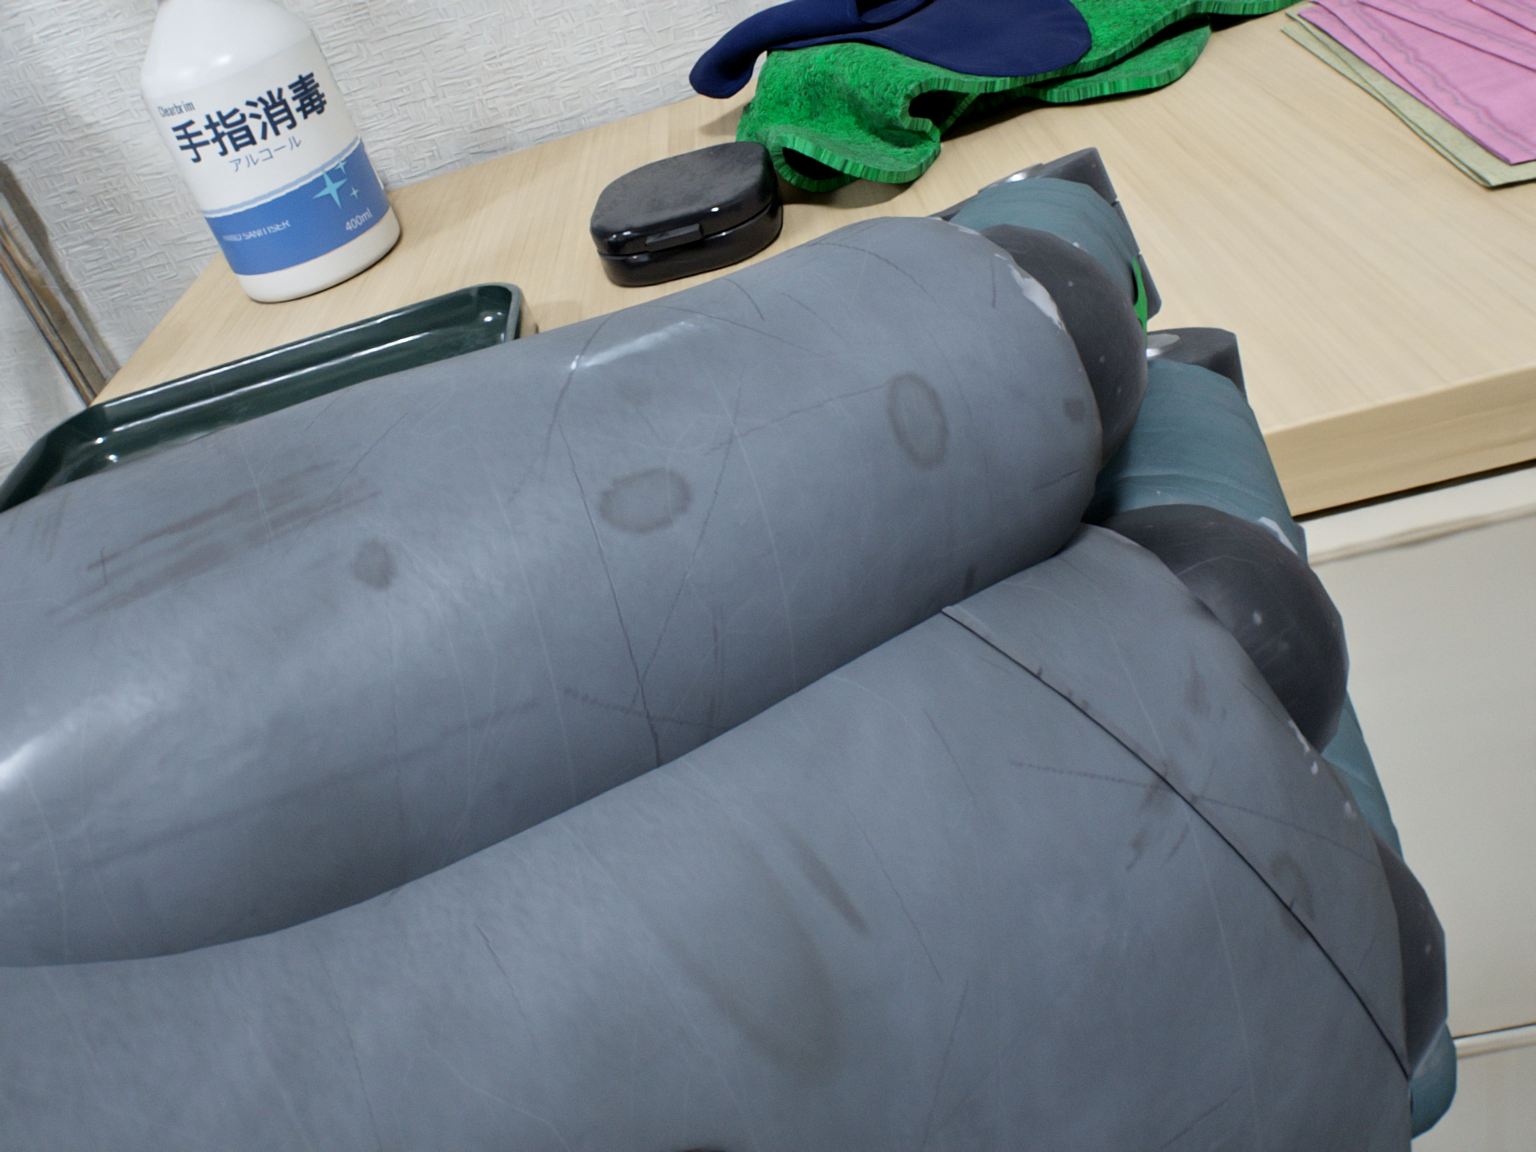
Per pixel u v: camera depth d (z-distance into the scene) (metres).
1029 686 0.054
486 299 0.406
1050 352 0.057
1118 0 0.446
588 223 0.478
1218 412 0.092
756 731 0.051
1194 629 0.060
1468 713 0.273
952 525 0.054
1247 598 0.064
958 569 0.055
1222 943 0.054
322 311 0.485
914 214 0.392
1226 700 0.058
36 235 0.633
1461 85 0.341
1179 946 0.052
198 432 0.409
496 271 0.464
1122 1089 0.050
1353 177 0.327
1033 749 0.053
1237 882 0.055
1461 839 0.291
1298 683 0.063
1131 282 0.076
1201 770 0.056
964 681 0.054
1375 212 0.308
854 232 0.062
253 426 0.053
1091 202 0.086
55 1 0.578
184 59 0.462
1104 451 0.063
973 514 0.055
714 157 0.430
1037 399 0.056
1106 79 0.427
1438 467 0.254
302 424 0.051
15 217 0.594
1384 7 0.400
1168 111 0.400
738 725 0.051
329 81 0.495
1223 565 0.066
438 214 0.548
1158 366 0.104
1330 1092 0.057
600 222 0.409
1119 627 0.058
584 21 0.580
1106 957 0.051
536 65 0.590
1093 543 0.063
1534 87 0.326
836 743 0.051
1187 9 0.432
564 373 0.053
